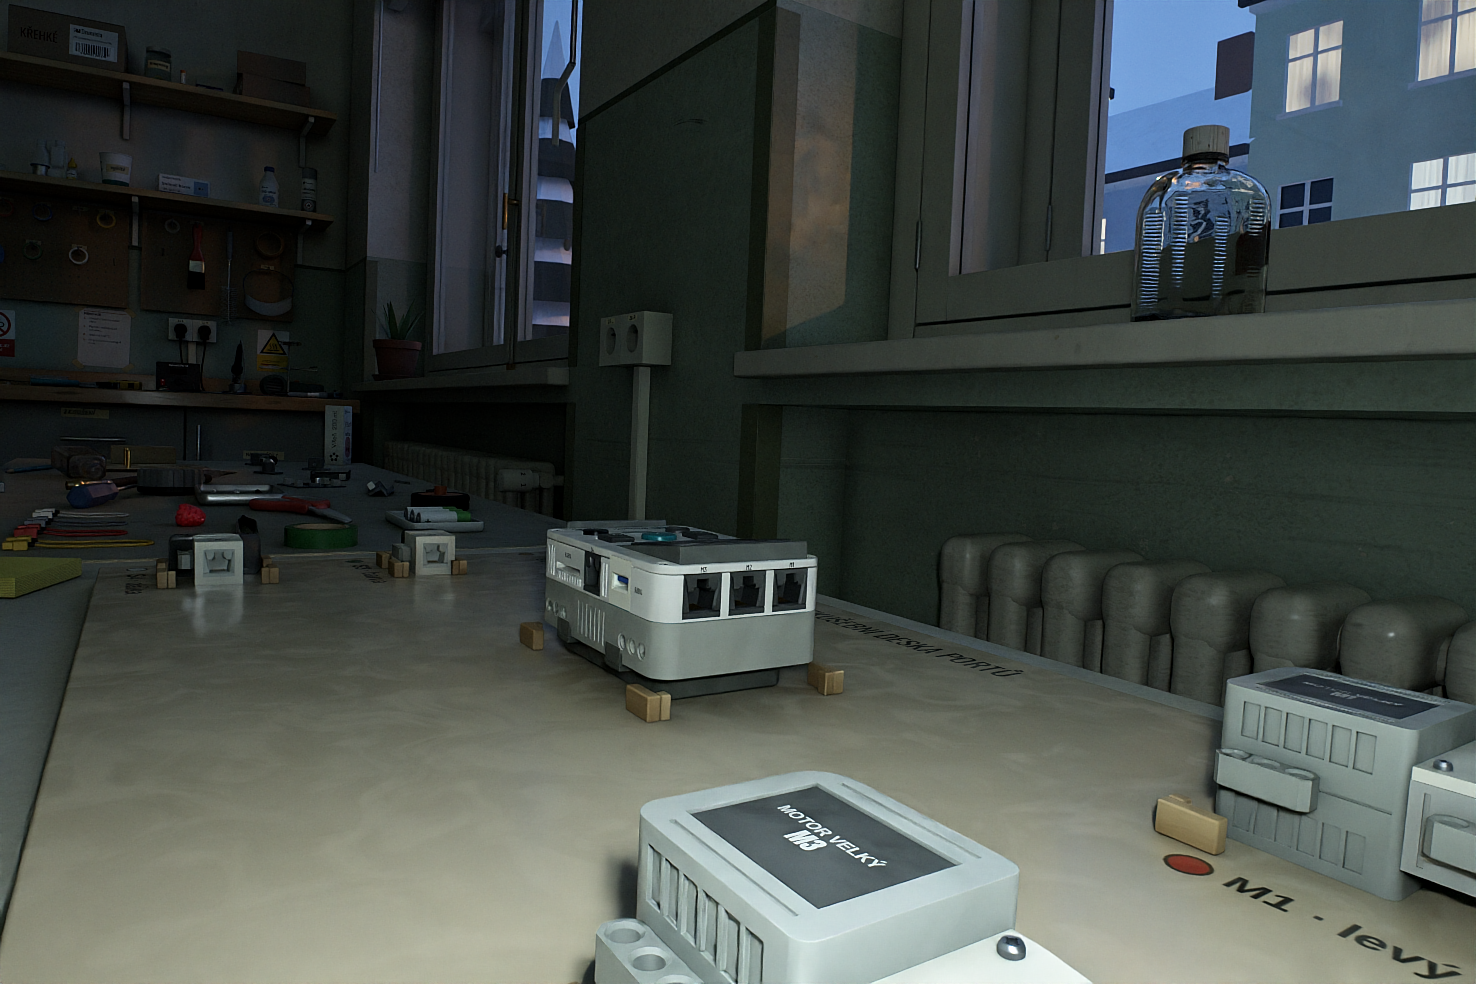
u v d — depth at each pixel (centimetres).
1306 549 72.9
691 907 13.2
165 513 92.2
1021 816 24.6
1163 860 22.3
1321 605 60.8
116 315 305.8
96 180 299.7
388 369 286.6
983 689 37.0
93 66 277.7
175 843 20.8
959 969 11.8
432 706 31.7
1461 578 64.0
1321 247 77.5
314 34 331.6
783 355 102.1
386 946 17.3
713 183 122.3
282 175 329.9
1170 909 19.9
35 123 289.4
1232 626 65.6
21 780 26.5
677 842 13.4
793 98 112.3
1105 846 23.0
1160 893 20.6
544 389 172.8
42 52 270.7
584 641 36.9
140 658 35.7
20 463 150.6
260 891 19.0
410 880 19.8
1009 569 80.8
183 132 312.1
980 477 101.8
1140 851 22.7
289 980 16.0
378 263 312.8
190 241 313.9
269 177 317.7
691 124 127.2
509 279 246.4
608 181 149.6
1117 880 21.2
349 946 17.2
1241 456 77.4
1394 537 67.6
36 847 20.2
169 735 27.6
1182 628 67.1
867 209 120.1
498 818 23.1
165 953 16.6
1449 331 49.6
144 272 307.3
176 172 311.9
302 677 34.4
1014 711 34.2
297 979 16.1
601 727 30.4
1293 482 73.8
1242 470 77.3
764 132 112.0
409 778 25.4
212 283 318.6
